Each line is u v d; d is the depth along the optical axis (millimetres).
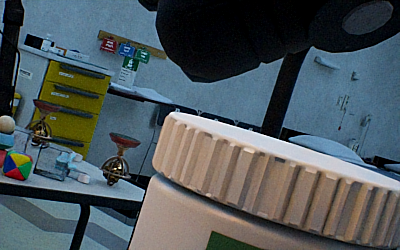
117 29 6777
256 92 8160
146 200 254
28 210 5048
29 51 5908
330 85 8966
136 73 7038
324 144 8220
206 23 130
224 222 226
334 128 9221
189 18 131
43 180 2015
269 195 223
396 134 10156
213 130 232
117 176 2267
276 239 223
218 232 227
